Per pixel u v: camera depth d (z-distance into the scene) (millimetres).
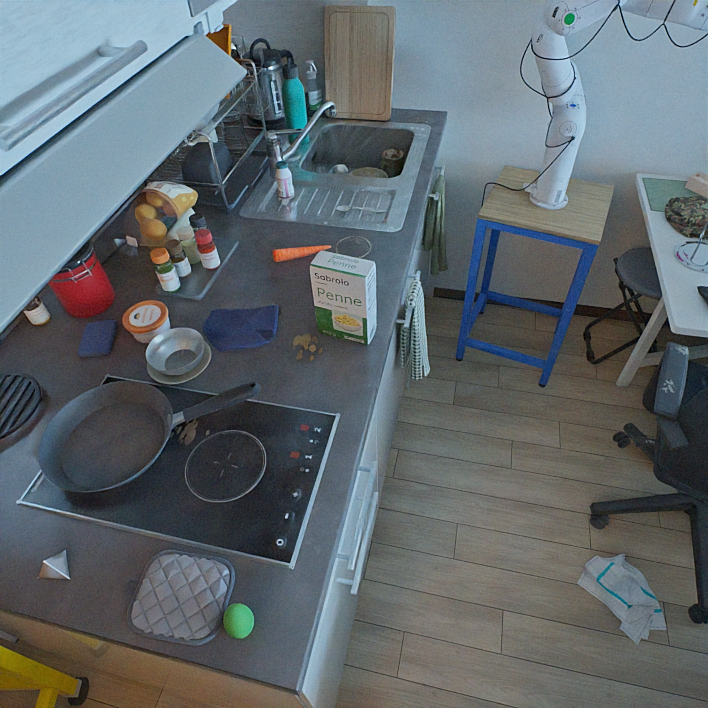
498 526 1756
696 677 1437
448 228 2244
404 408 2101
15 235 419
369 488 1005
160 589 779
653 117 1736
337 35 1718
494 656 1496
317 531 843
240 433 971
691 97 1666
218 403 945
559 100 1484
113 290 1247
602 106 1748
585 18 1289
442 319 2434
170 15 631
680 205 1673
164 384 1065
